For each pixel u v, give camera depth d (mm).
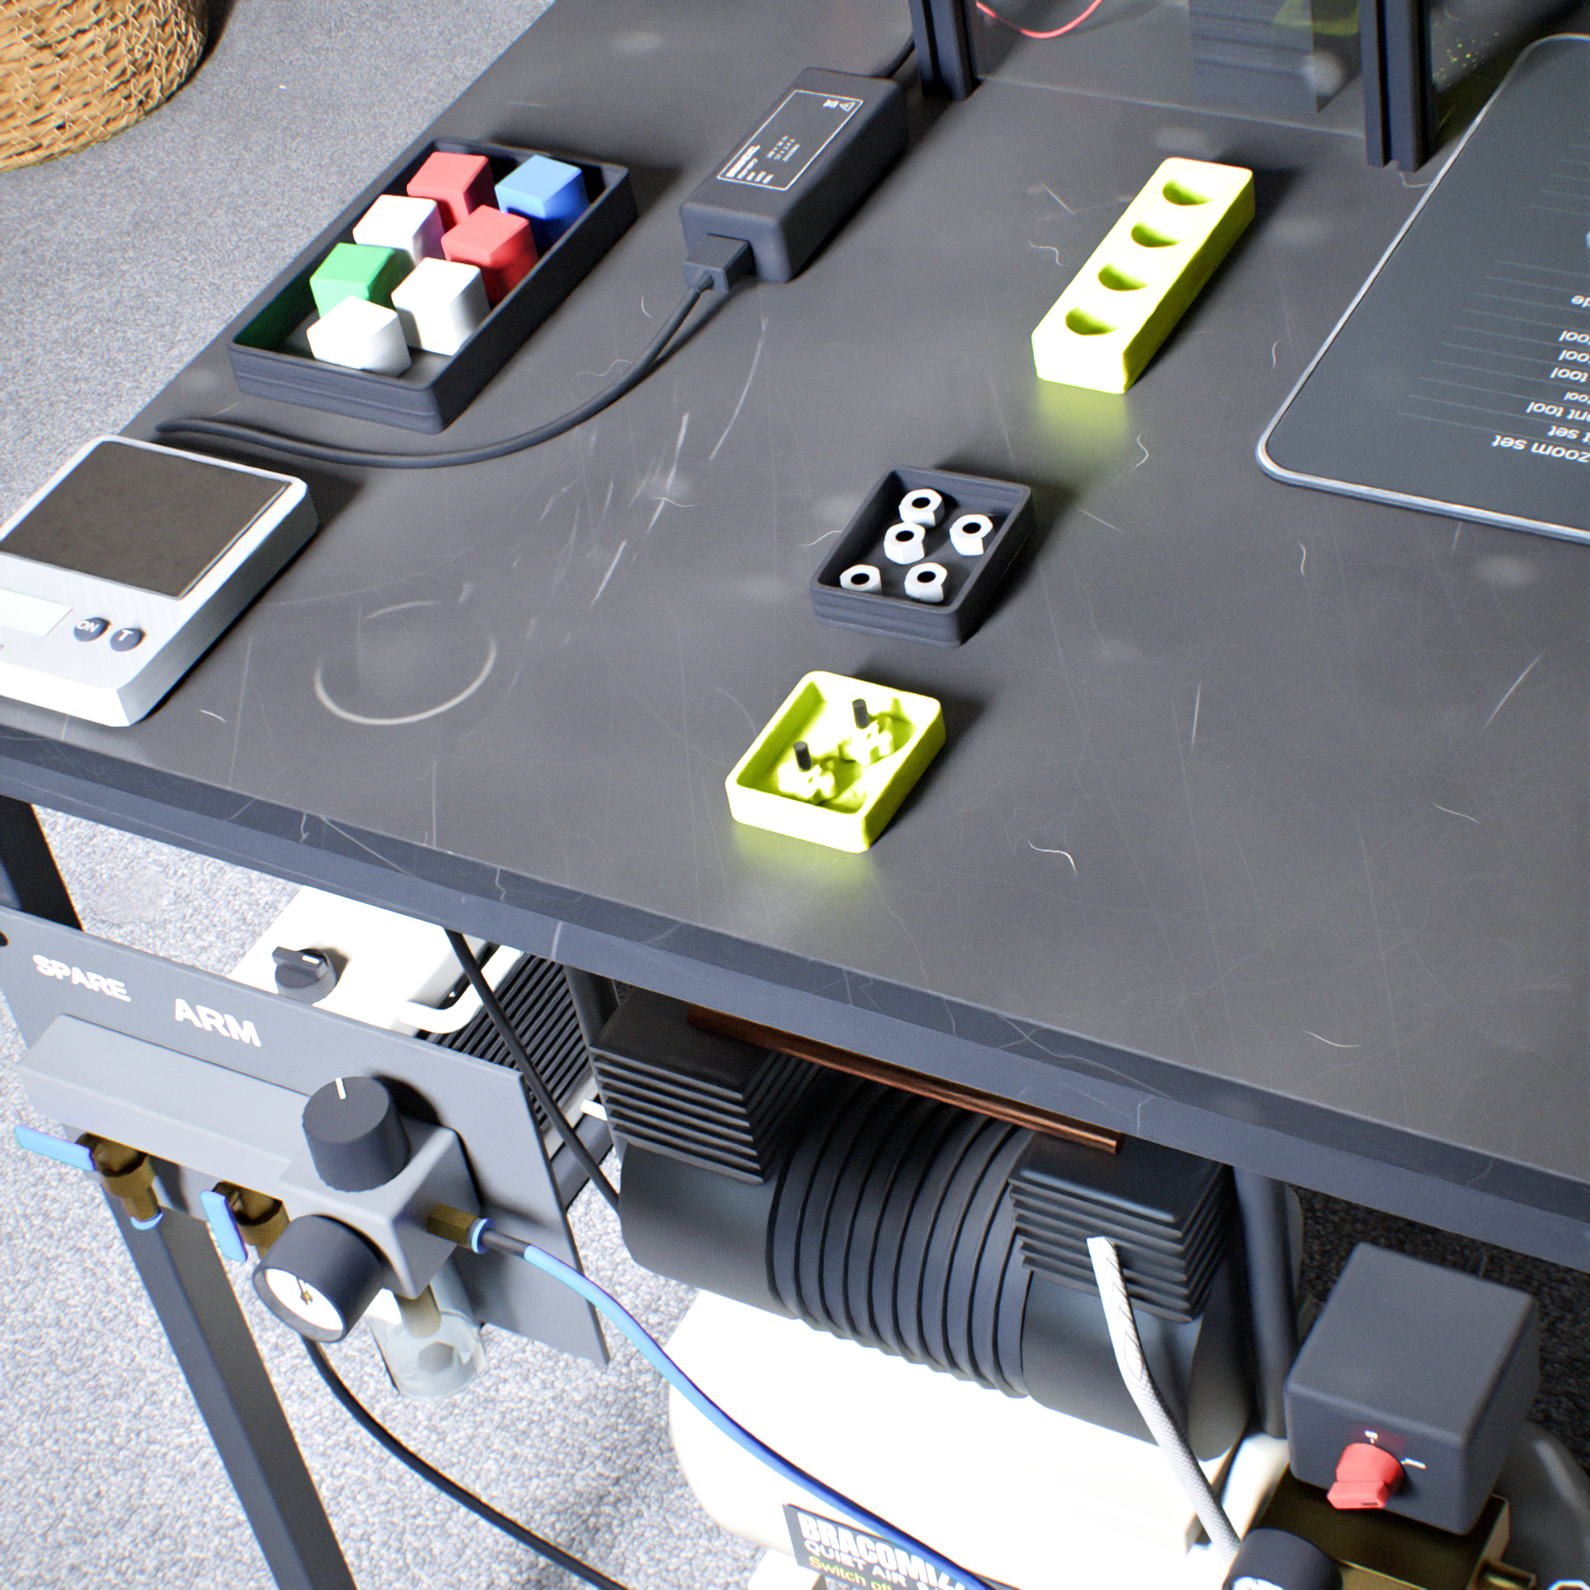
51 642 1187
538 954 1124
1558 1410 1782
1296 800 1064
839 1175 1483
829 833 1077
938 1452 1514
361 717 1163
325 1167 1198
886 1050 1063
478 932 1133
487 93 1450
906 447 1226
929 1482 1545
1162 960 1023
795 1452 1577
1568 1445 1765
